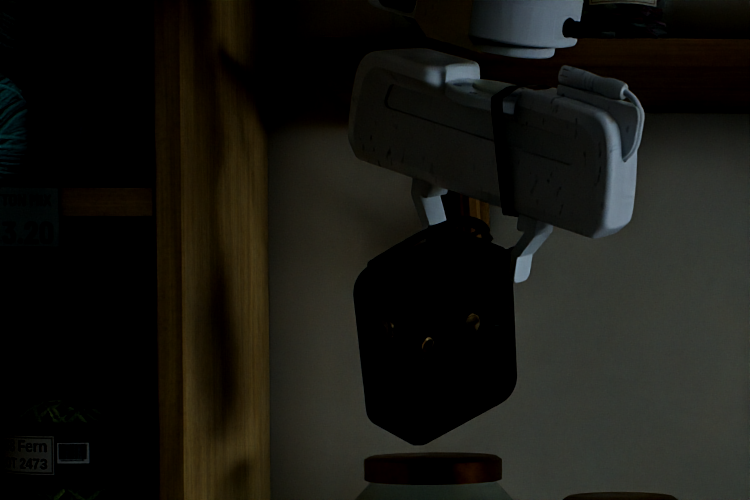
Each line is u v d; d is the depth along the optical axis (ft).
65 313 3.475
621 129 2.605
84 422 2.809
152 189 2.730
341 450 3.525
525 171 2.690
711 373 3.539
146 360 3.483
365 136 2.873
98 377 3.482
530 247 2.788
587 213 2.640
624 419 3.538
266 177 3.473
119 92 2.786
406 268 2.744
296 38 3.486
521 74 3.051
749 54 2.987
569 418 3.535
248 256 3.278
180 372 2.740
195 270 2.815
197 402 2.829
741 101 3.355
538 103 2.634
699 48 2.984
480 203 3.455
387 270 2.737
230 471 3.104
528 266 2.841
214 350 2.965
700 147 3.518
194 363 2.807
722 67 2.991
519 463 3.536
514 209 2.730
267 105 3.490
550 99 2.624
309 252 3.506
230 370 3.104
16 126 2.775
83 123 2.787
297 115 3.493
